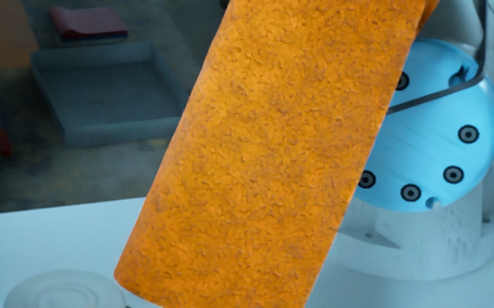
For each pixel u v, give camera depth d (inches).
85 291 21.70
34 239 32.34
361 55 21.35
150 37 113.38
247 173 21.62
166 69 104.35
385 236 31.46
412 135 24.82
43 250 31.91
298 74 21.12
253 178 21.67
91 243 32.29
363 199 25.68
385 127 24.85
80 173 91.43
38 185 89.68
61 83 103.96
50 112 98.98
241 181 21.65
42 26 114.50
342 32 21.05
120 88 103.62
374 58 21.47
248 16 20.80
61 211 33.59
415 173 25.18
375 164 25.24
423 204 25.45
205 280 22.22
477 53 25.26
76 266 31.35
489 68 25.38
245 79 21.07
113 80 104.89
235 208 21.81
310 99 21.35
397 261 31.19
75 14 114.89
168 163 21.88
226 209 21.79
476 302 30.73
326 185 22.11
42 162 92.61
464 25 25.11
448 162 24.95
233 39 20.97
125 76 105.66
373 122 21.95
